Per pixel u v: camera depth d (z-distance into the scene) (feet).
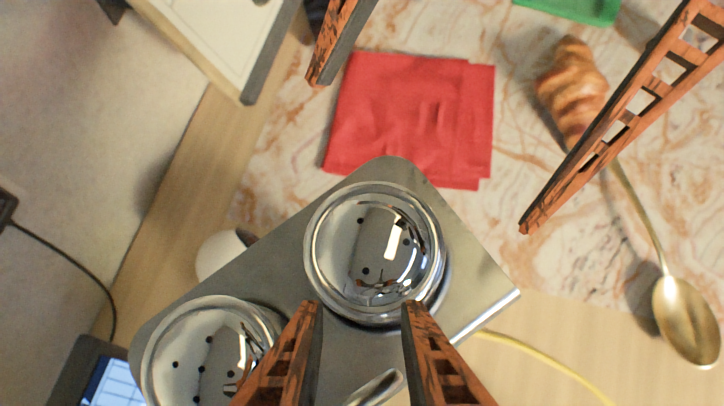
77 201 1.730
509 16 2.243
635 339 1.672
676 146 1.918
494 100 2.084
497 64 2.151
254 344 0.563
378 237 0.569
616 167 1.865
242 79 1.663
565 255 1.803
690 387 1.598
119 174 1.895
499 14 2.254
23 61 1.435
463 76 2.127
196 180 2.095
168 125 2.107
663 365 1.632
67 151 1.647
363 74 2.180
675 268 1.743
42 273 1.650
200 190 2.075
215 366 0.549
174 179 2.109
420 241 0.573
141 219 2.067
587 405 1.612
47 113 1.546
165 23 1.433
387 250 0.565
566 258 1.799
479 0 2.297
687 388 1.598
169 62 2.032
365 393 0.390
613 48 2.119
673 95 0.448
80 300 1.836
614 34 2.146
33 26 1.441
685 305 1.674
